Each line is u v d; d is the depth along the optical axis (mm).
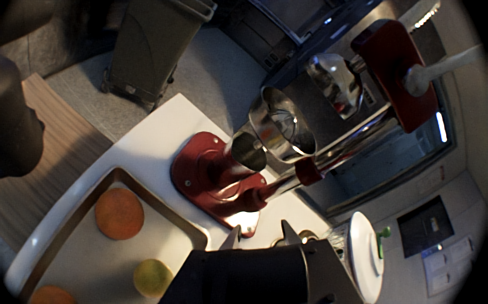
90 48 1093
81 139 362
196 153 359
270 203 442
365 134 217
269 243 372
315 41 1861
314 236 343
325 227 549
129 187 253
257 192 366
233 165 291
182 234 271
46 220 144
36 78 308
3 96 109
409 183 1508
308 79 1367
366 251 310
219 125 1849
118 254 193
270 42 3394
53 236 131
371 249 311
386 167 2687
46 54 694
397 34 123
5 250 288
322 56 183
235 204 354
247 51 3680
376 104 1255
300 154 221
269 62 3674
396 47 131
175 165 315
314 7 3154
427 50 799
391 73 150
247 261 94
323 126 1553
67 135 337
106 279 162
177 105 415
